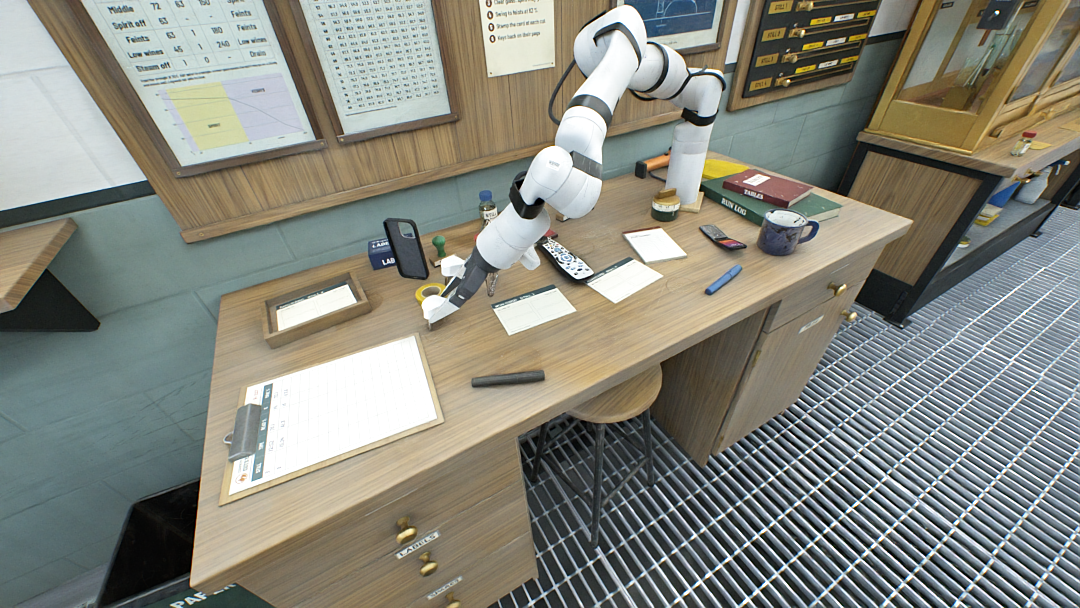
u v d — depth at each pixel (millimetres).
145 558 1009
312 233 993
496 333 788
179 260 886
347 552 636
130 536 991
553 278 919
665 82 807
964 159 1525
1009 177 1439
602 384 693
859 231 999
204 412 1104
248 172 843
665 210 1067
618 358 719
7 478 948
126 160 758
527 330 789
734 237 1010
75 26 627
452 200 1128
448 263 892
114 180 764
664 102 1275
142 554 1005
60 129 694
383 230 1078
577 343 754
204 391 1073
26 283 600
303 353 775
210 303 964
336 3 765
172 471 1152
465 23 891
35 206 730
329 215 990
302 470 581
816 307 1083
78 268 807
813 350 1281
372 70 851
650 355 723
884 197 1828
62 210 750
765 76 1418
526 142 1117
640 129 1317
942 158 1580
